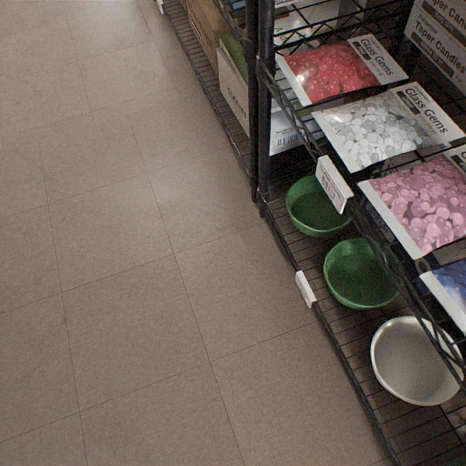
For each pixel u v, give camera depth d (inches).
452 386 27.29
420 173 18.95
